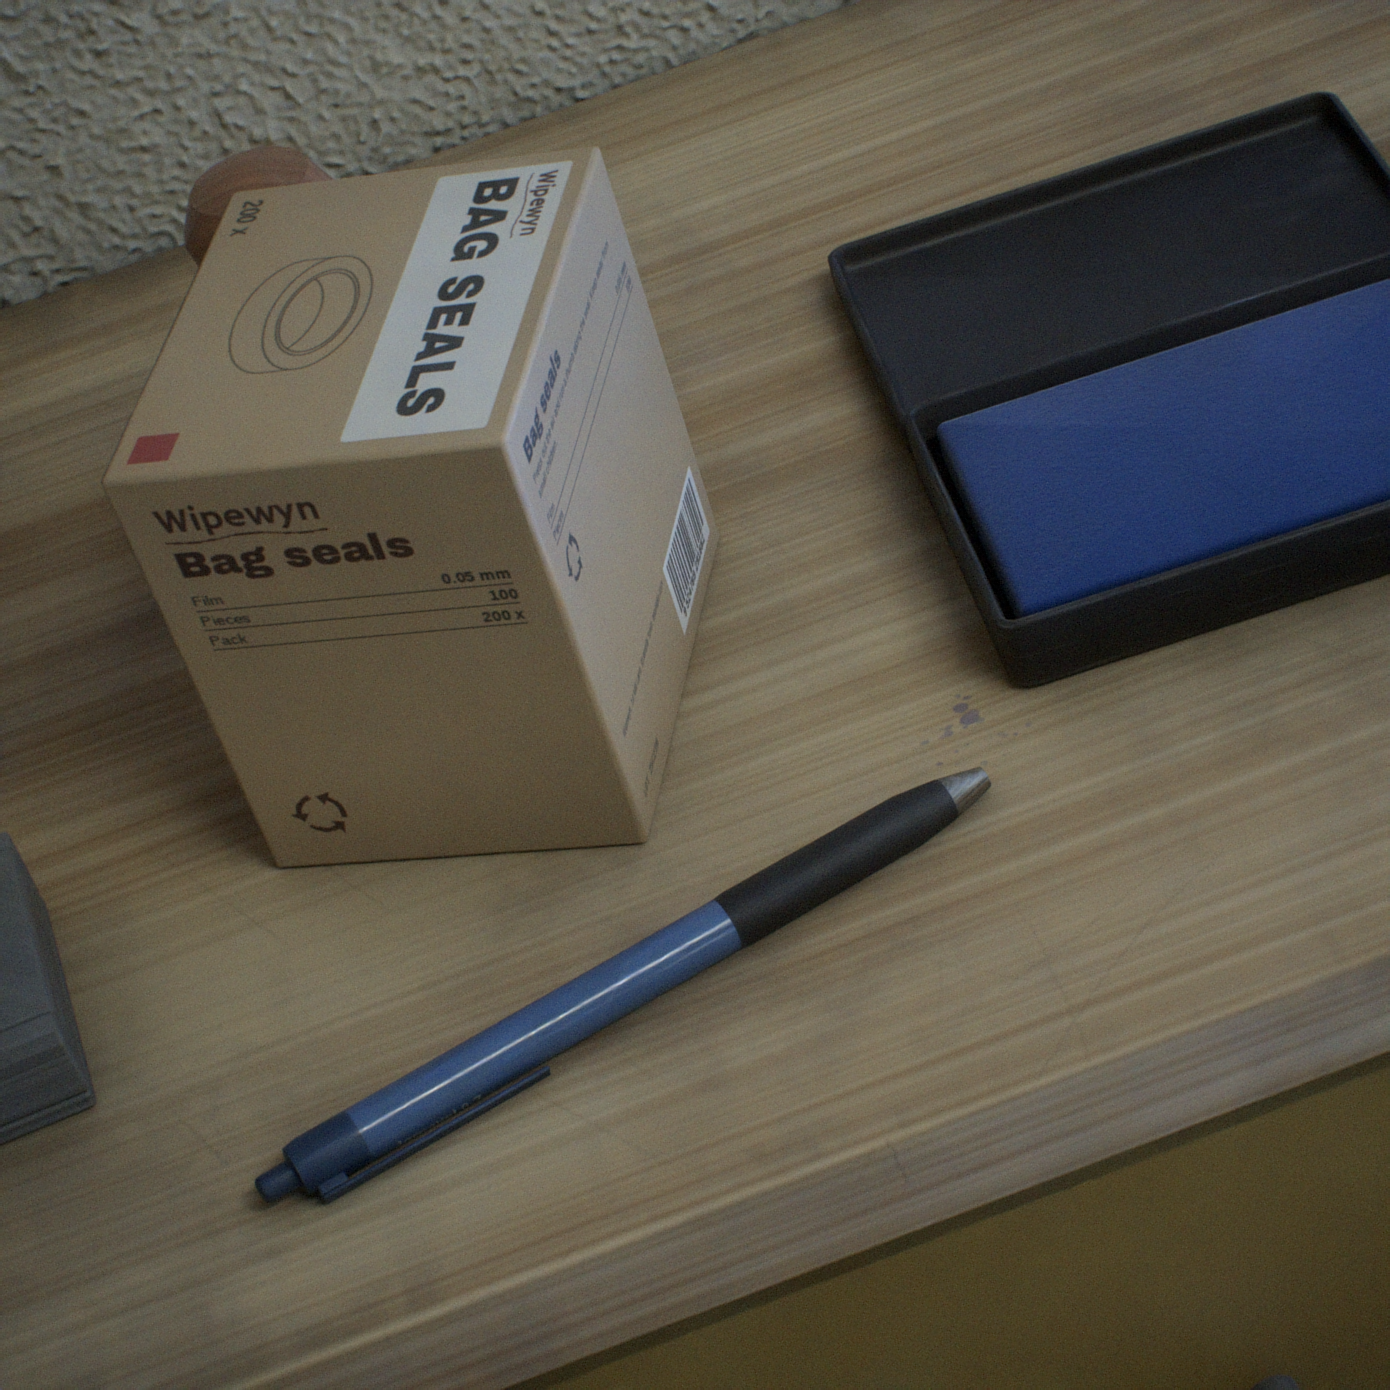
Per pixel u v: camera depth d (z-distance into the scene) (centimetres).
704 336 69.6
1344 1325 58.6
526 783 57.5
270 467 53.6
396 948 57.7
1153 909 54.1
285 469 53.5
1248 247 66.7
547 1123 53.8
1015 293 67.5
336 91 77.0
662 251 72.4
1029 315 66.8
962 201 71.0
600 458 57.2
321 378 55.1
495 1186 53.0
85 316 76.3
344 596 55.2
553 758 57.0
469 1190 53.1
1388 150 68.6
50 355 75.3
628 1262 51.9
